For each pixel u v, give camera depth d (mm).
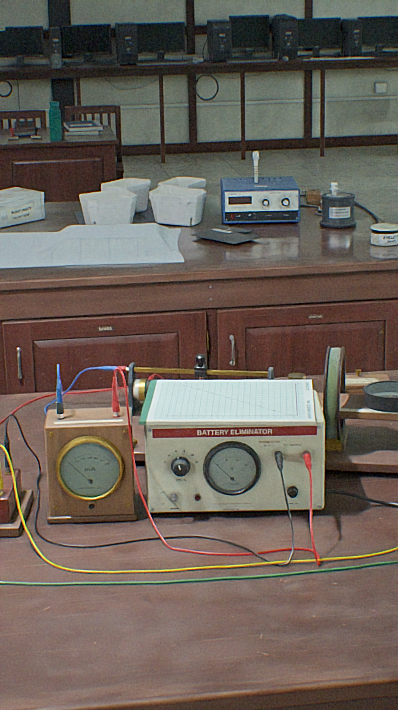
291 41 11703
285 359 3910
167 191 4529
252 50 11913
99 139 7729
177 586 1891
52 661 1696
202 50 12047
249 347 3887
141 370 2600
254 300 3859
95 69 11357
